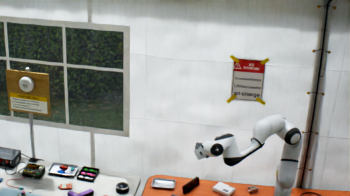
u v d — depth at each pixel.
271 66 3.475
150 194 3.640
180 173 3.865
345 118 3.447
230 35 3.483
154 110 3.769
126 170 3.967
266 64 3.481
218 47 3.527
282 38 3.409
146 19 3.596
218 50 3.533
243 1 3.403
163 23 3.569
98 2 3.636
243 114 3.616
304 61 3.410
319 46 3.360
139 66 3.701
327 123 3.487
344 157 3.523
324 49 3.322
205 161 3.788
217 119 3.674
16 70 3.844
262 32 3.429
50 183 3.758
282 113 3.547
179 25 3.551
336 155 3.537
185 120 3.735
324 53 3.327
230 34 3.481
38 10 3.764
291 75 3.457
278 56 3.446
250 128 3.632
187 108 3.705
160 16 3.561
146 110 3.786
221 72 3.573
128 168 3.958
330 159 3.557
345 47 3.319
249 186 3.696
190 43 3.563
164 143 3.826
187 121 3.733
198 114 3.699
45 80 3.804
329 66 3.378
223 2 3.436
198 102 3.674
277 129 3.039
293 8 3.336
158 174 3.912
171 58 3.628
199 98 3.664
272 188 3.658
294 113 3.527
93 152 3.990
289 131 3.050
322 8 3.288
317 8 3.297
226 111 3.641
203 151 3.046
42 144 4.082
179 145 3.802
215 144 2.932
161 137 3.818
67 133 3.999
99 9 3.648
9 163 3.921
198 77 3.621
